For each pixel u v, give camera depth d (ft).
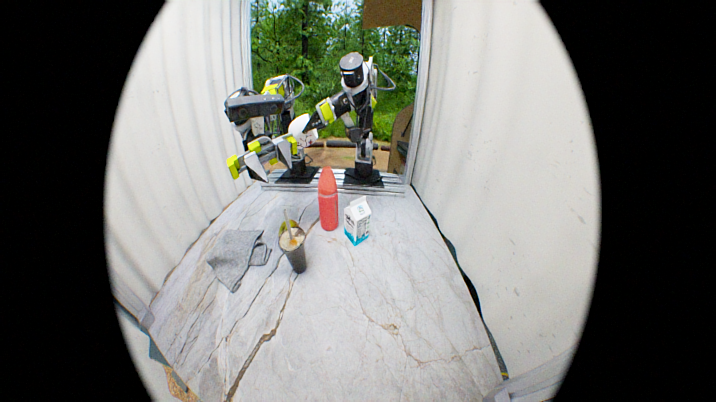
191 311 0.556
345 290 0.967
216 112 1.220
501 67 0.476
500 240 0.684
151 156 0.448
